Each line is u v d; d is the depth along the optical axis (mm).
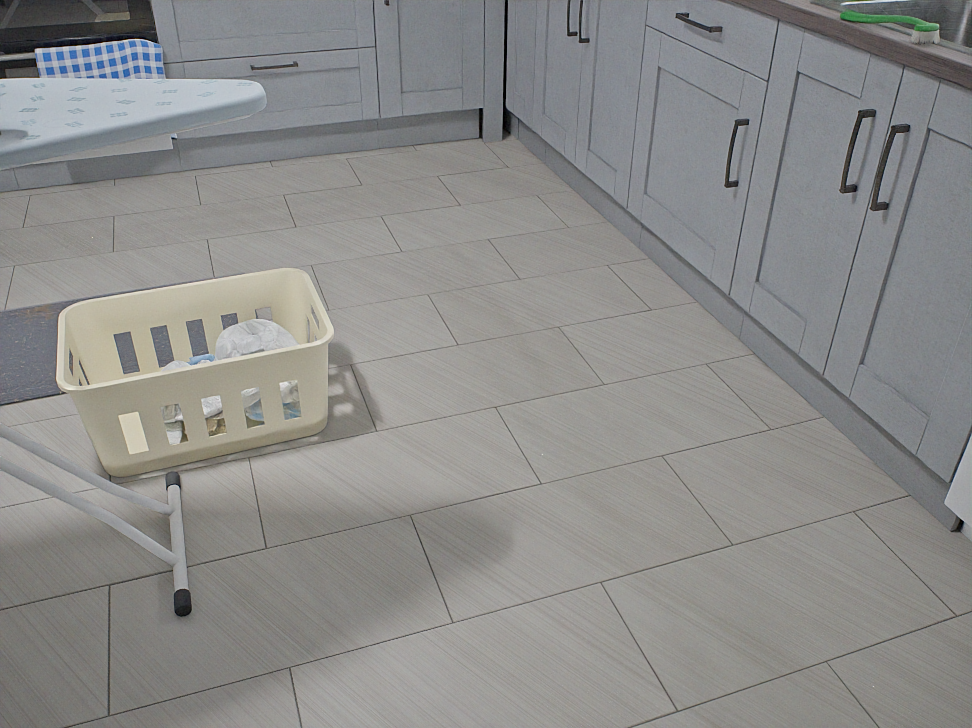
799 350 2094
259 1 3174
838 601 1660
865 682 1509
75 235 2961
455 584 1687
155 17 3076
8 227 3011
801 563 1741
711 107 2276
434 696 1478
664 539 1794
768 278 2176
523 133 3718
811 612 1638
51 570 1702
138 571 1703
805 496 1907
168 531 1796
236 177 3408
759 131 2093
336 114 3481
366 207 3178
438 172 3472
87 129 1178
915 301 1727
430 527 1815
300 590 1670
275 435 2022
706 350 2397
